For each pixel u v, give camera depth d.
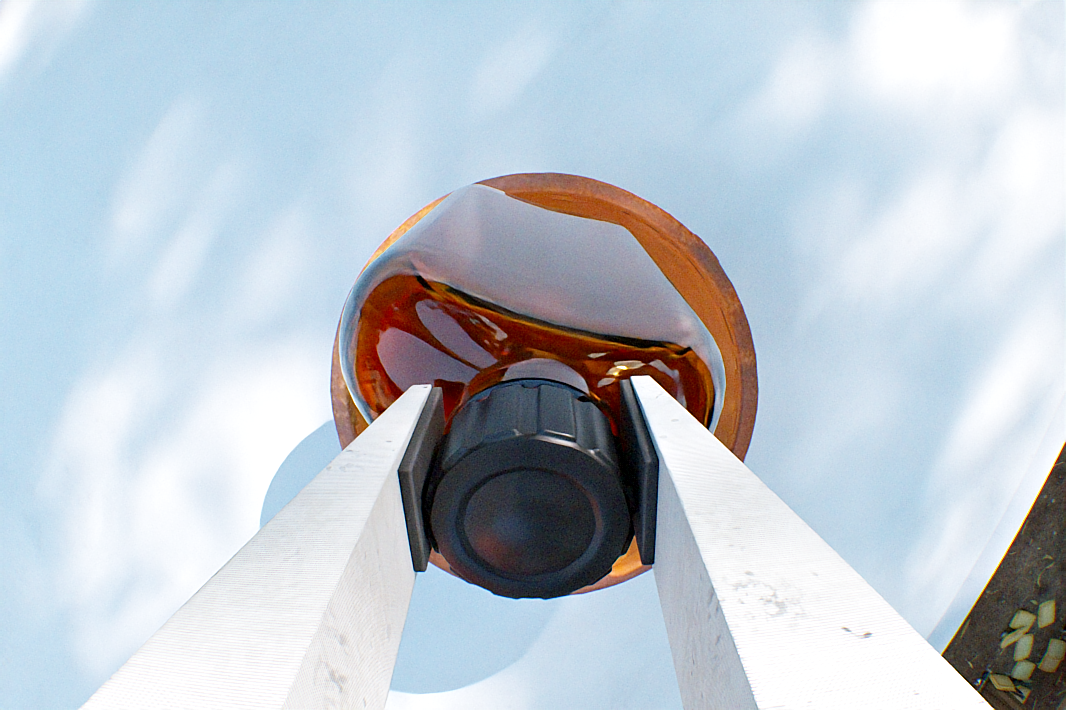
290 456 0.488
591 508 0.093
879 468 0.482
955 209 0.457
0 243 0.473
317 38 0.452
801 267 0.465
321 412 0.484
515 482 0.091
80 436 0.491
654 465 0.089
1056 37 0.435
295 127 0.460
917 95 0.447
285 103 0.458
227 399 0.484
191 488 0.494
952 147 0.451
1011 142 0.449
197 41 0.452
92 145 0.463
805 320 0.470
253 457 0.489
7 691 0.528
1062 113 0.443
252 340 0.479
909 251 0.462
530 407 0.098
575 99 0.455
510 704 0.510
